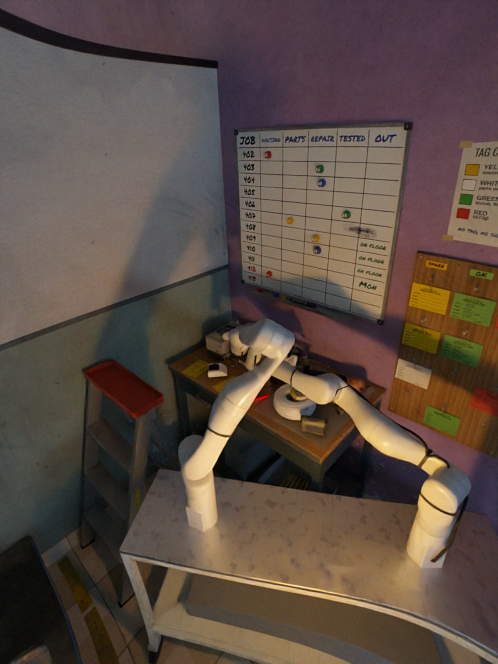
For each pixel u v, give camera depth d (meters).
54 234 1.332
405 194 1.257
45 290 1.369
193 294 1.909
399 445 0.999
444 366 1.365
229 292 2.107
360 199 1.361
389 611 0.962
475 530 1.116
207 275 1.941
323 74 1.291
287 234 1.654
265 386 1.645
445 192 1.165
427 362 1.407
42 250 1.319
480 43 1.002
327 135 1.357
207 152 1.709
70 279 1.426
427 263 1.272
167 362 1.922
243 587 1.345
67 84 1.208
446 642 1.295
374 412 1.066
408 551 1.060
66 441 1.628
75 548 1.821
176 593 1.425
